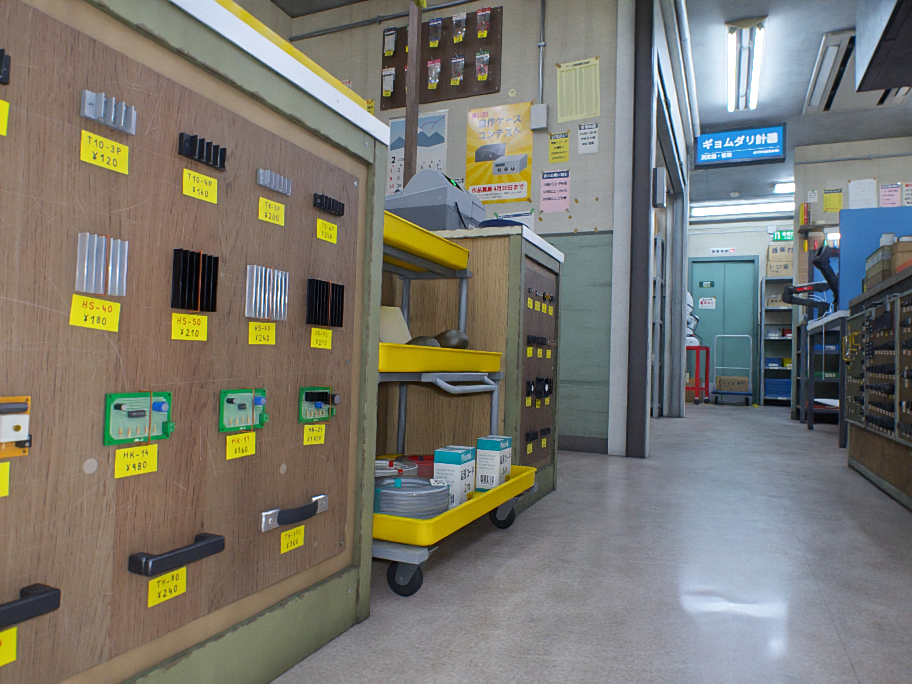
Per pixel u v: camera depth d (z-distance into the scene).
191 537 0.654
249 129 0.724
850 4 3.462
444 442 1.739
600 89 3.028
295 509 0.785
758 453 3.131
